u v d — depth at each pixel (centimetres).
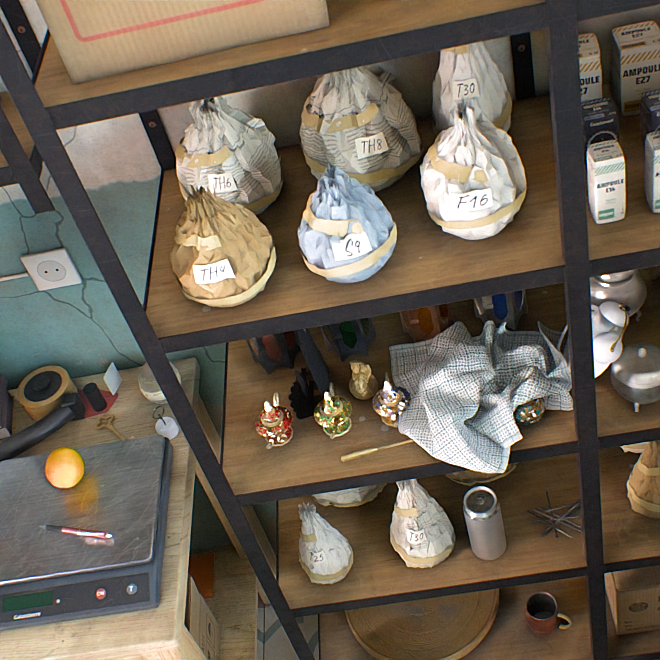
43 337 195.9
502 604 227.1
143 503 171.0
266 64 110.9
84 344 197.7
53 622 163.9
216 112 146.4
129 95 113.0
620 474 199.4
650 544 187.9
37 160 143.0
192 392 194.0
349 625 228.3
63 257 180.7
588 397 152.4
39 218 175.4
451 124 149.8
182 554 169.8
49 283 184.9
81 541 168.3
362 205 134.6
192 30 112.9
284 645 244.6
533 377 162.3
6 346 197.2
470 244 140.9
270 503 237.6
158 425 185.9
